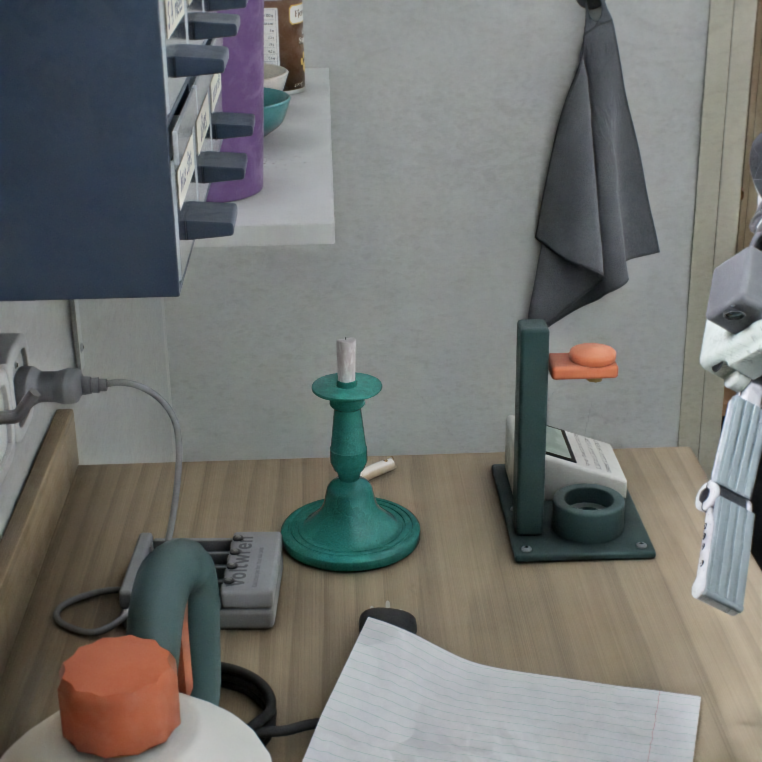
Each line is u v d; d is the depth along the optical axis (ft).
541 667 2.886
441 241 6.189
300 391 6.433
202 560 2.328
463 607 3.103
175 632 2.172
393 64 5.888
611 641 2.971
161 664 1.992
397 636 2.879
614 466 3.559
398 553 3.277
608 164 5.939
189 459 6.540
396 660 2.826
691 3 5.842
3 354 2.881
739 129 6.038
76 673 1.974
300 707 2.772
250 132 3.156
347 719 2.679
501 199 6.127
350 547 3.284
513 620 3.051
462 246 6.201
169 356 6.343
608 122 5.903
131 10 2.163
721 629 3.007
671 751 2.619
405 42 5.856
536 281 6.199
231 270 6.201
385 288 6.261
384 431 6.525
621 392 6.498
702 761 2.600
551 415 6.528
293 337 6.332
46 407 3.647
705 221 6.188
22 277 2.318
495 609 3.094
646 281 6.297
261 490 3.640
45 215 2.280
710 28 5.871
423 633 3.009
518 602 3.119
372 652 2.831
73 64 2.191
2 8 2.155
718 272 2.537
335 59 5.871
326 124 4.771
